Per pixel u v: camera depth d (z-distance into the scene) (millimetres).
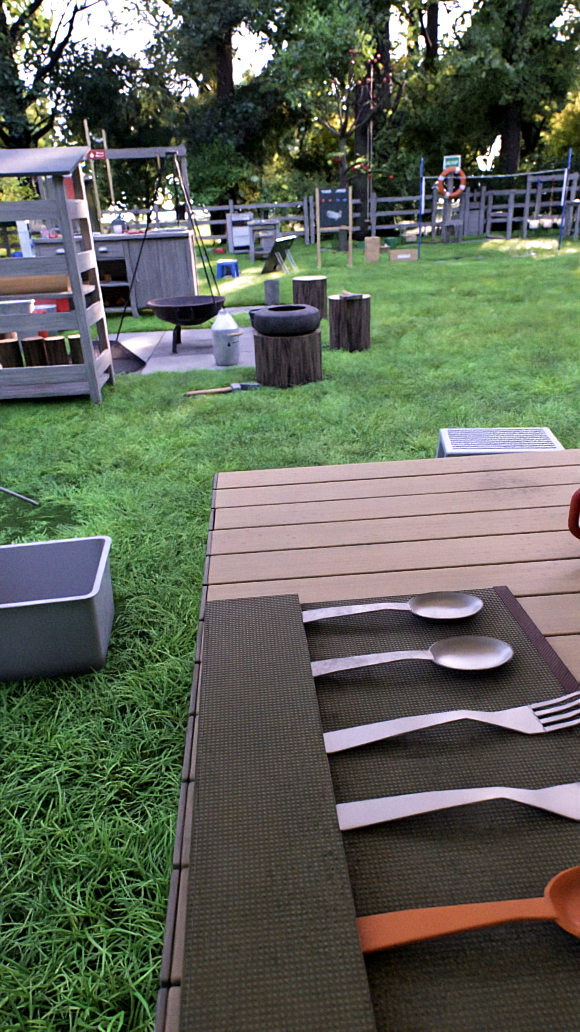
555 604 543
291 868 323
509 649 474
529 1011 274
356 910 315
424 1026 271
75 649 1592
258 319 4000
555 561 606
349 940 291
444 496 750
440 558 621
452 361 4496
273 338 3979
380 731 410
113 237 6559
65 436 3238
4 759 1322
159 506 2502
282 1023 263
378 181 17969
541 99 18028
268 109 18140
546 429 2391
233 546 662
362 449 2944
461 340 4979
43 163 3475
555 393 3564
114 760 1329
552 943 298
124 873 1115
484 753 399
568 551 622
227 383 4174
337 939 291
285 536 677
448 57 15546
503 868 331
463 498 742
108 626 1740
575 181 14916
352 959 283
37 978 970
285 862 326
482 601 548
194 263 7188
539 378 3874
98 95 19579
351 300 4752
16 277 3673
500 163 18526
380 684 460
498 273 8771
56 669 1611
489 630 511
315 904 306
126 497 2599
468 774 385
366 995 271
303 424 3296
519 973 287
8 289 3694
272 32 17181
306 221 17541
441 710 434
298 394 3855
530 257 10881
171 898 328
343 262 11938
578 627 513
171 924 316
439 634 509
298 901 307
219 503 762
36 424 3525
